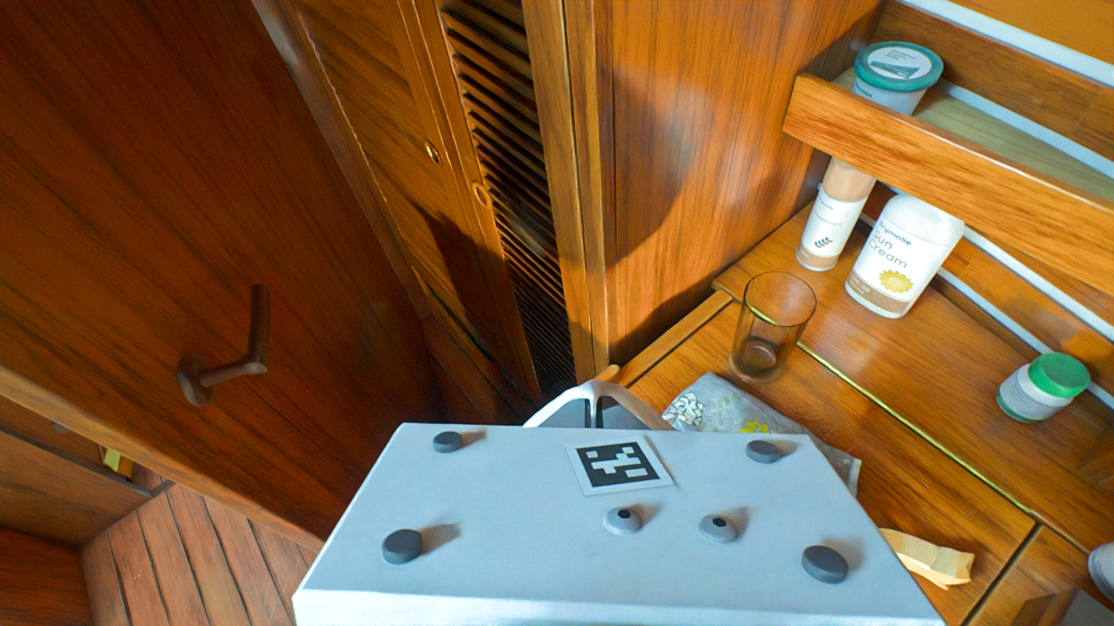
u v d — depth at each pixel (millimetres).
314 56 955
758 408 553
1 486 1139
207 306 468
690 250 602
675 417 538
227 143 616
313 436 603
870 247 593
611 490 96
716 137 492
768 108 522
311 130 1020
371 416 841
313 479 570
